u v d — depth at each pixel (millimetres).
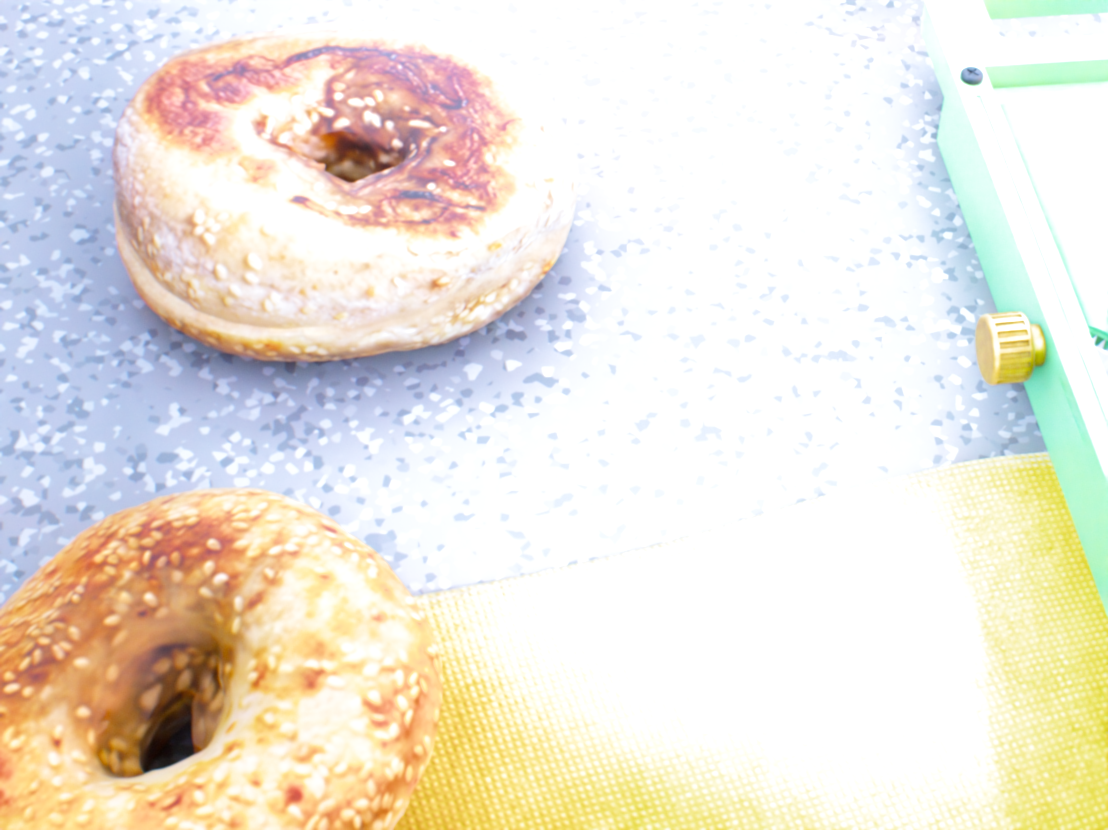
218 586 357
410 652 356
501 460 426
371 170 449
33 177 465
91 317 439
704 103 510
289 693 342
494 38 517
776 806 377
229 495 372
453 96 454
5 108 480
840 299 469
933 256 482
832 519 424
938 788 383
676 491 426
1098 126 493
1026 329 435
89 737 342
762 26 533
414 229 423
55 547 398
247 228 417
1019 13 525
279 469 418
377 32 467
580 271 466
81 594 354
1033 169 478
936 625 408
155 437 419
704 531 418
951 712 395
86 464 412
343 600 356
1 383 424
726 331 459
